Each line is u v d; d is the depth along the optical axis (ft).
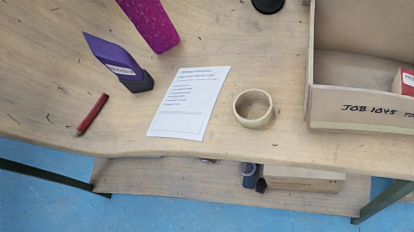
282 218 4.393
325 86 1.216
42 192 4.455
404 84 1.390
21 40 1.740
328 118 1.471
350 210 3.778
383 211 4.410
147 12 1.619
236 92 1.708
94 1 1.789
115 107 1.712
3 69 1.716
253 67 1.737
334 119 1.478
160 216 4.395
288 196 3.802
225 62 1.749
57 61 1.737
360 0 1.338
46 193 4.453
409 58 1.680
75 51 1.750
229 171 3.847
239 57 1.754
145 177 3.839
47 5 1.771
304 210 3.777
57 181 3.363
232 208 4.413
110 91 1.727
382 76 1.718
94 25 1.774
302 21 1.811
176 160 3.870
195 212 4.404
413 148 1.659
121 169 3.863
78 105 1.707
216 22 1.807
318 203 3.790
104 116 1.702
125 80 1.617
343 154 1.652
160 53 1.761
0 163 3.092
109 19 1.783
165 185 3.821
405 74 1.402
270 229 4.370
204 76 1.725
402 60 1.718
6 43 1.734
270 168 3.173
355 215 3.769
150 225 4.376
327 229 4.371
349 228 4.374
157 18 1.647
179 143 1.662
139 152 1.693
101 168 3.874
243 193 3.806
